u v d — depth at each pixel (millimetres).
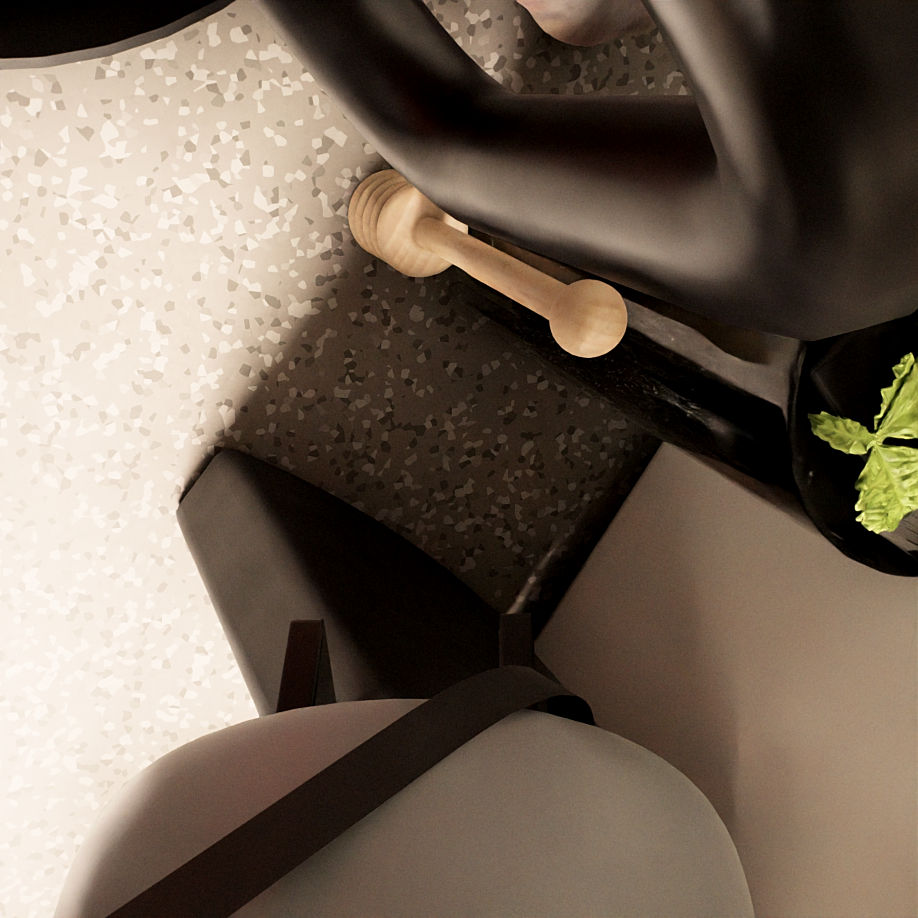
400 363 304
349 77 210
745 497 285
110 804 135
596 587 314
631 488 339
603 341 195
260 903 111
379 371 303
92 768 310
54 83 257
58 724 304
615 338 196
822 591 255
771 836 238
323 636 160
